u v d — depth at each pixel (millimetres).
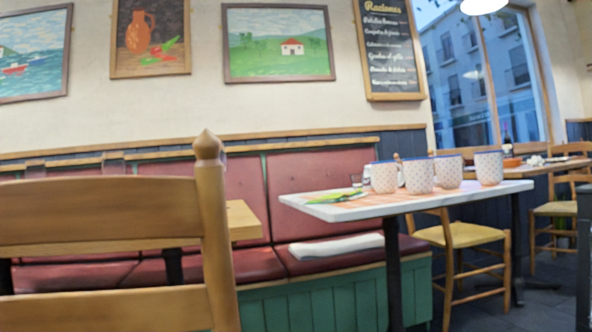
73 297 264
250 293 1195
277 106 1780
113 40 1581
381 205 705
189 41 1672
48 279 1133
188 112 1674
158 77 1649
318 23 1853
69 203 258
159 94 1646
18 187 245
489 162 828
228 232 318
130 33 1615
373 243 1431
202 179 300
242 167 1660
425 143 1958
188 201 302
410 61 1974
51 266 1353
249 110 1745
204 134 303
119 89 1600
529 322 1234
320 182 1729
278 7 1795
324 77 1825
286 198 1162
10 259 787
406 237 1499
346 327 1273
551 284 1484
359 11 1907
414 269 1357
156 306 292
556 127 2364
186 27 1673
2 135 1436
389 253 1037
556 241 1987
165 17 1661
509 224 2085
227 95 1724
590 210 698
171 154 1558
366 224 1737
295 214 1669
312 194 1238
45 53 1502
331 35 1853
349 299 1283
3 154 1411
